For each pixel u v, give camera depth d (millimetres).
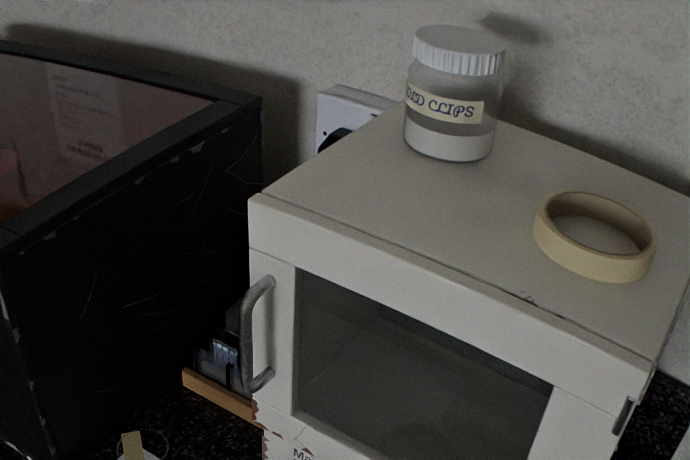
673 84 497
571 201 474
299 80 743
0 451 759
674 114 514
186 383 802
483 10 566
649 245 430
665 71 495
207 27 766
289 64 736
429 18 604
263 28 723
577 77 553
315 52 707
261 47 742
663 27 471
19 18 935
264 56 748
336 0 649
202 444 755
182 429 769
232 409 778
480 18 573
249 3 711
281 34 716
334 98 691
